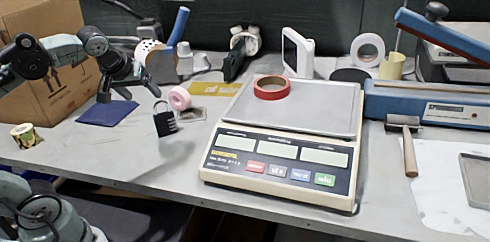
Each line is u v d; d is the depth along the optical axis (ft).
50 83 2.885
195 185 2.186
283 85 2.582
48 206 1.783
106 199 2.733
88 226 2.104
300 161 1.981
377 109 2.559
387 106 2.517
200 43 4.410
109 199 2.730
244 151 2.105
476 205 1.835
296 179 1.911
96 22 4.767
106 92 1.851
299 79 2.655
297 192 1.897
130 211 2.599
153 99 3.264
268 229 4.255
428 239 1.708
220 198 2.069
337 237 2.073
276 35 4.000
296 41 3.116
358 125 2.138
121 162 2.456
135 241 2.354
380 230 1.775
